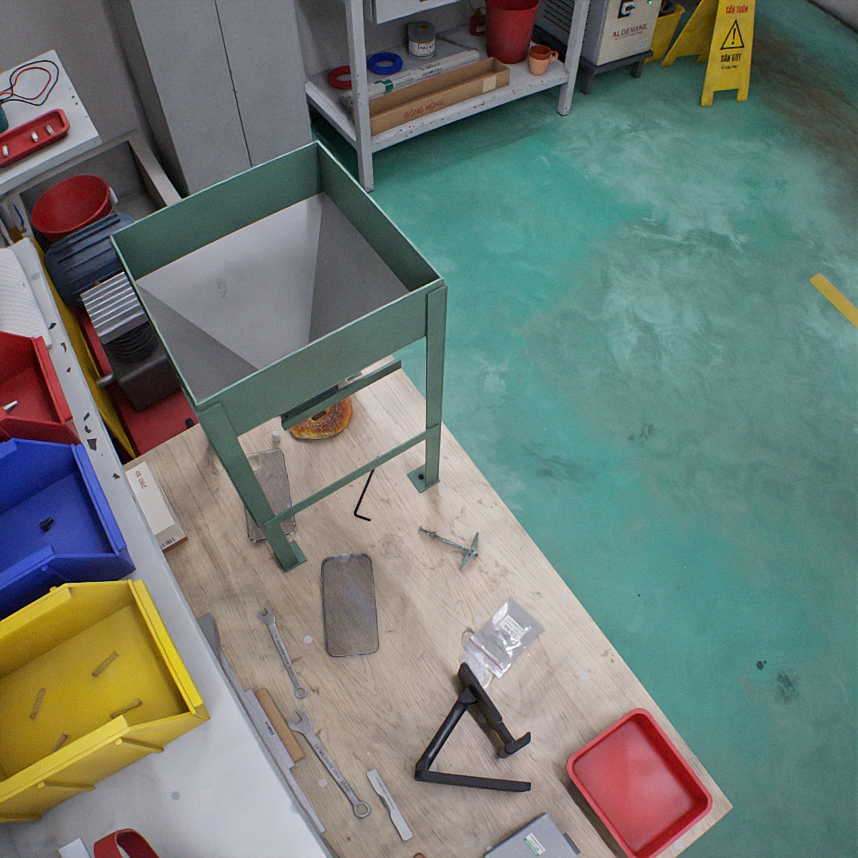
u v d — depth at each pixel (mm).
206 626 938
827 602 1799
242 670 947
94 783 410
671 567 1854
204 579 1009
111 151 2246
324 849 408
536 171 2591
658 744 885
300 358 643
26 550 486
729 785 1573
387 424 1137
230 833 403
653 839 835
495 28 2459
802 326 2263
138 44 1746
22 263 631
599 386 2126
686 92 2909
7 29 1719
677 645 1751
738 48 2684
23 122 1180
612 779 879
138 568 487
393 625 983
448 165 2598
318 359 661
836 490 1965
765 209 2542
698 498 1952
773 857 1479
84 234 1531
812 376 2163
